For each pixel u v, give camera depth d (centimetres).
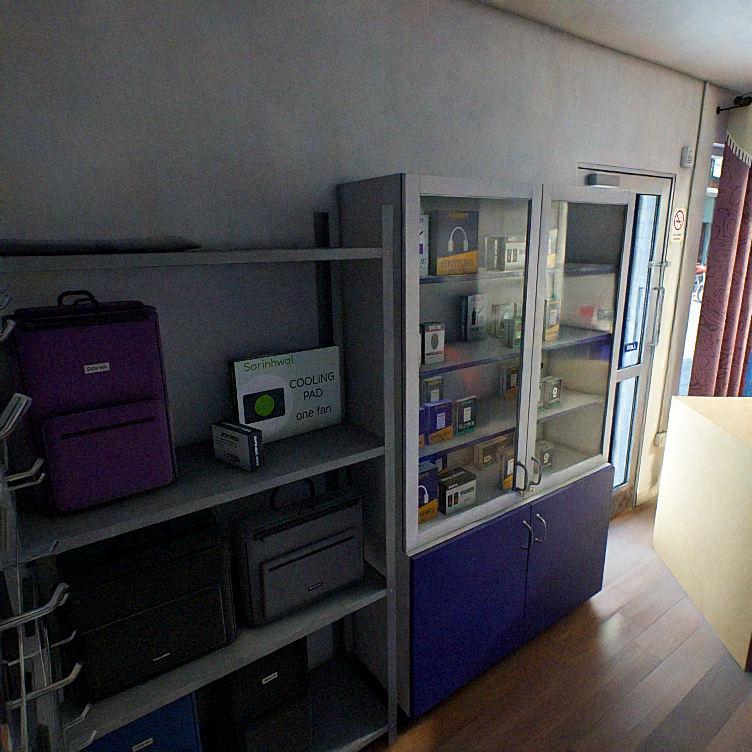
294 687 168.7
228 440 141.8
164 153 138.6
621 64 243.9
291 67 153.7
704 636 232.9
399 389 160.3
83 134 127.3
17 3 115.4
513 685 208.9
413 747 184.0
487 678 212.4
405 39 174.2
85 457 113.9
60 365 111.4
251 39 145.6
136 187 136.3
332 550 159.4
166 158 139.1
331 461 144.6
